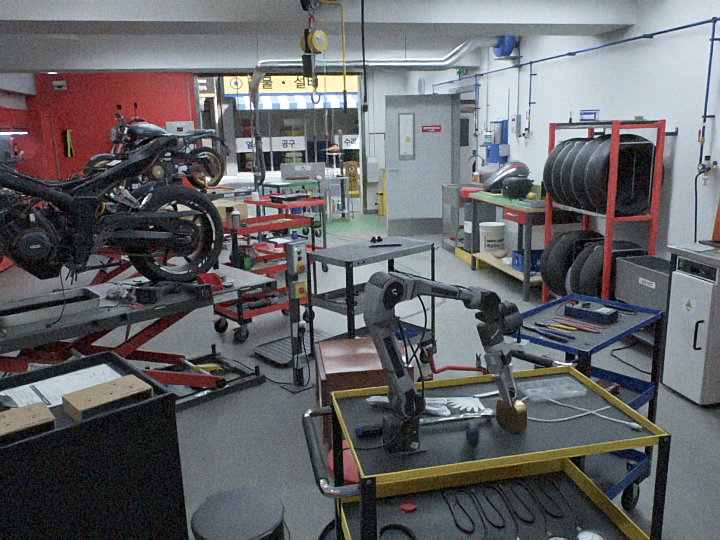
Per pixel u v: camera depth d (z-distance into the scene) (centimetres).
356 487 133.2
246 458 306.9
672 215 454.3
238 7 417.9
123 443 154.7
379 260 370.7
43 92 1014.1
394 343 136.3
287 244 363.5
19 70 685.9
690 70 426.0
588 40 544.0
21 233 296.7
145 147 345.2
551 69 610.3
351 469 203.4
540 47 628.6
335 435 177.3
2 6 389.4
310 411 169.6
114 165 334.9
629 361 417.1
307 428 159.4
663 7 447.8
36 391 171.5
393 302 132.2
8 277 720.4
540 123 640.1
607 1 470.4
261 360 437.5
